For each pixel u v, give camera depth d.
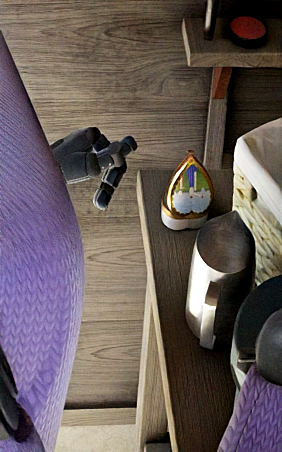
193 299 1.575
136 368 2.091
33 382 1.074
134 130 1.853
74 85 1.796
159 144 1.870
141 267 1.983
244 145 1.605
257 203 1.622
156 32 1.771
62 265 1.033
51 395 1.082
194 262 1.559
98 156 1.504
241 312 1.400
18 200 1.031
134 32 1.767
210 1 1.689
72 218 1.060
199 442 1.485
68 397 2.103
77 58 1.776
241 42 1.710
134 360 2.082
